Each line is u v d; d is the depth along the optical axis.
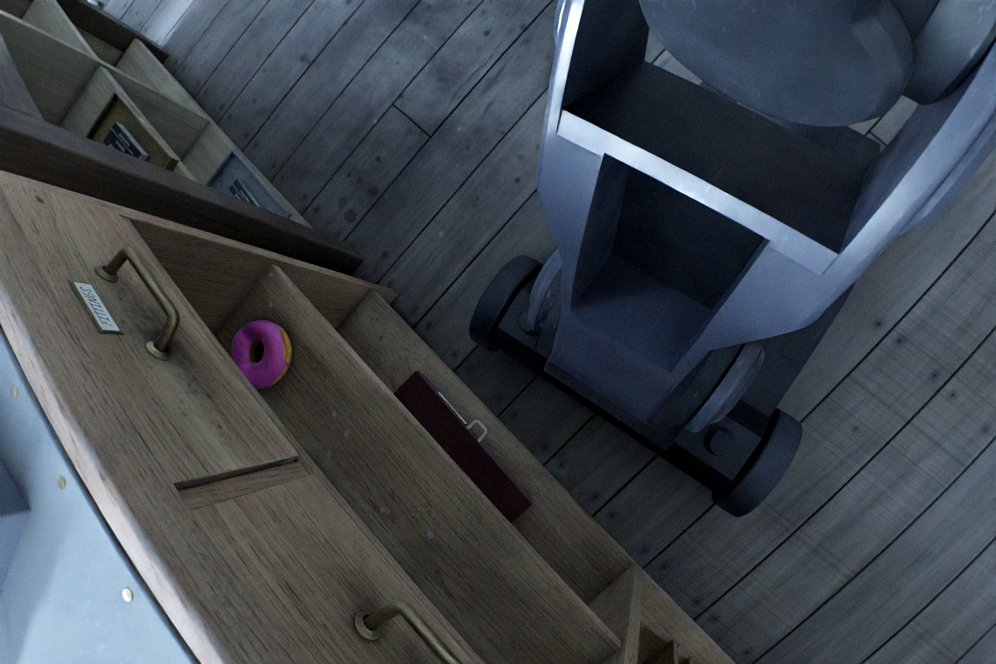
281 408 0.788
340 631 0.334
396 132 1.227
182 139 1.213
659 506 1.025
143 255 0.514
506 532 0.682
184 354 0.444
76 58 0.895
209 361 0.464
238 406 0.445
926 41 0.143
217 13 1.419
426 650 0.377
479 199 1.160
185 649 0.232
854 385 0.936
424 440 0.720
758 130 0.260
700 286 0.353
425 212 1.196
